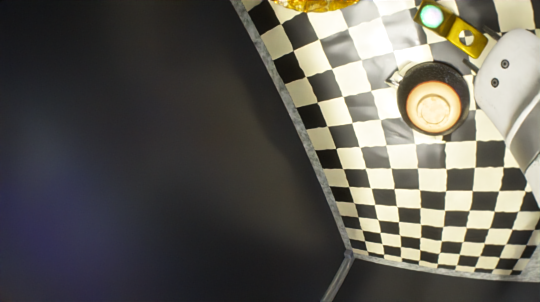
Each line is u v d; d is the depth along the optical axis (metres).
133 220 0.203
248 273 0.303
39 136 0.141
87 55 0.170
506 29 0.104
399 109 0.230
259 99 0.328
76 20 0.155
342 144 0.339
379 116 0.270
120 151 0.198
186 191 0.247
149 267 0.209
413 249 0.363
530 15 0.075
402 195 0.316
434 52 0.176
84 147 0.173
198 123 0.260
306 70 0.297
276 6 0.259
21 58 0.120
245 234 0.303
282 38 0.288
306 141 0.387
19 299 0.103
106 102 0.188
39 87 0.138
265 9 0.272
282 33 0.283
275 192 0.345
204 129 0.266
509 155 0.162
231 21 0.295
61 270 0.144
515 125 0.070
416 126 0.218
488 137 0.176
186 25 0.247
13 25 0.106
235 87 0.299
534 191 0.062
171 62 0.236
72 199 0.162
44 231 0.139
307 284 0.404
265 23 0.287
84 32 0.164
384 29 0.197
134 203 0.206
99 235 0.177
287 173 0.366
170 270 0.226
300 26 0.260
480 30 0.127
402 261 0.405
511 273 0.209
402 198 0.319
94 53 0.175
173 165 0.238
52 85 0.147
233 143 0.295
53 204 0.148
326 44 0.254
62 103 0.156
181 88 0.245
